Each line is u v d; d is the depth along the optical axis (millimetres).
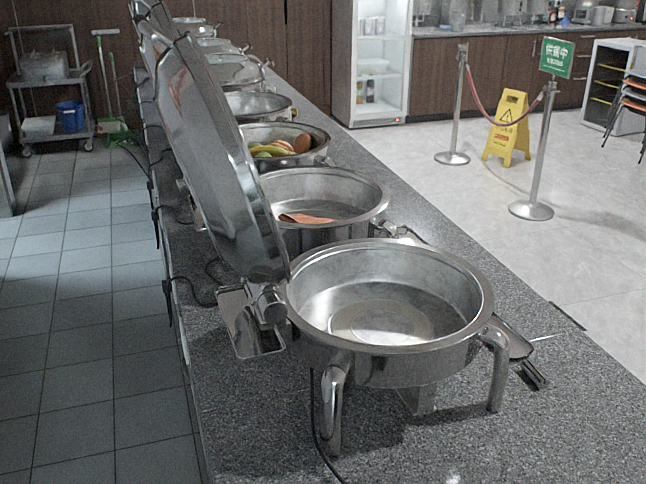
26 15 5202
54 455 2264
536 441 1112
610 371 1290
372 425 1151
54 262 3603
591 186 4691
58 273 3487
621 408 1188
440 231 1898
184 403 2524
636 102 5233
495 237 3901
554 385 1251
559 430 1136
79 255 3682
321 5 5950
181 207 2063
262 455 1084
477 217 4175
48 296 3265
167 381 2648
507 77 6247
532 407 1193
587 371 1290
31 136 5288
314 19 5990
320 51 6152
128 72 5673
